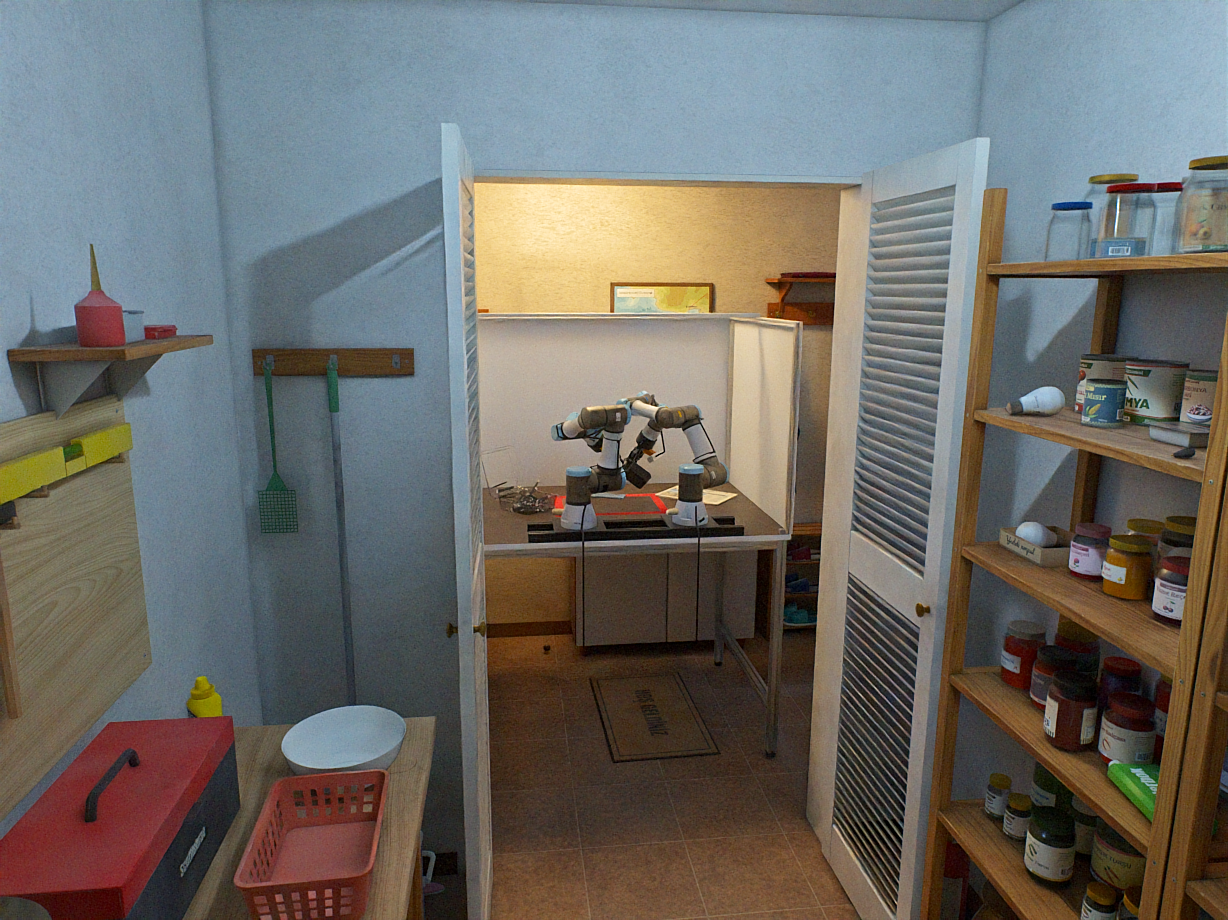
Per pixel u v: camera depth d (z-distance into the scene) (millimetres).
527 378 3597
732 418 3715
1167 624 1392
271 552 2273
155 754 1310
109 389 1488
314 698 2368
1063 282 1933
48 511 1265
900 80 2225
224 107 2045
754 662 3971
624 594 3928
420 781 1543
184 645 1816
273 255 2125
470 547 1755
